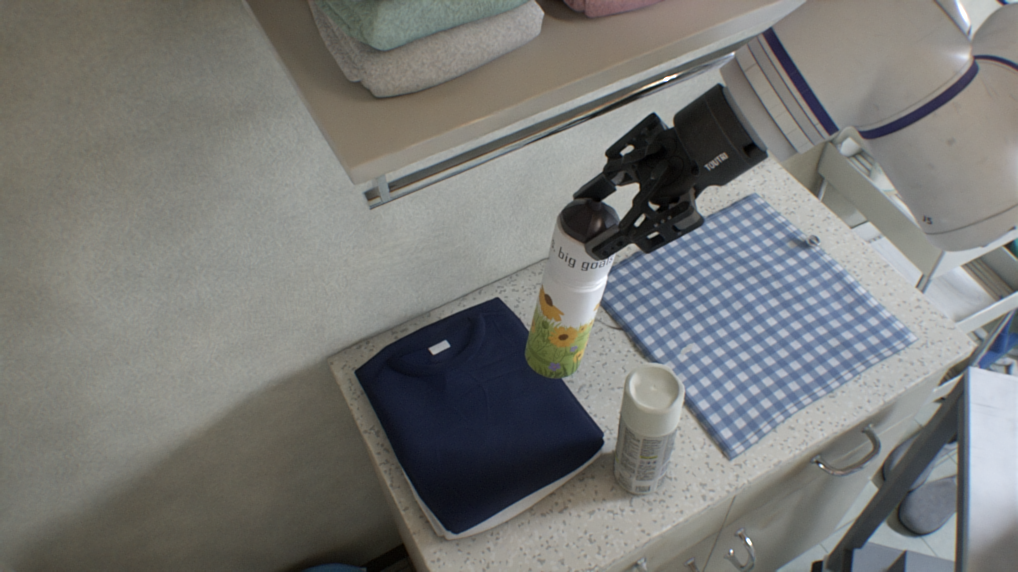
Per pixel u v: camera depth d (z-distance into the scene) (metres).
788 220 1.281
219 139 0.825
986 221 0.616
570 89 0.632
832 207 1.629
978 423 1.046
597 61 0.643
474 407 1.047
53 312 0.869
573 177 1.151
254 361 1.088
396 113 0.613
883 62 0.593
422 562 1.210
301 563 1.564
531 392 1.059
